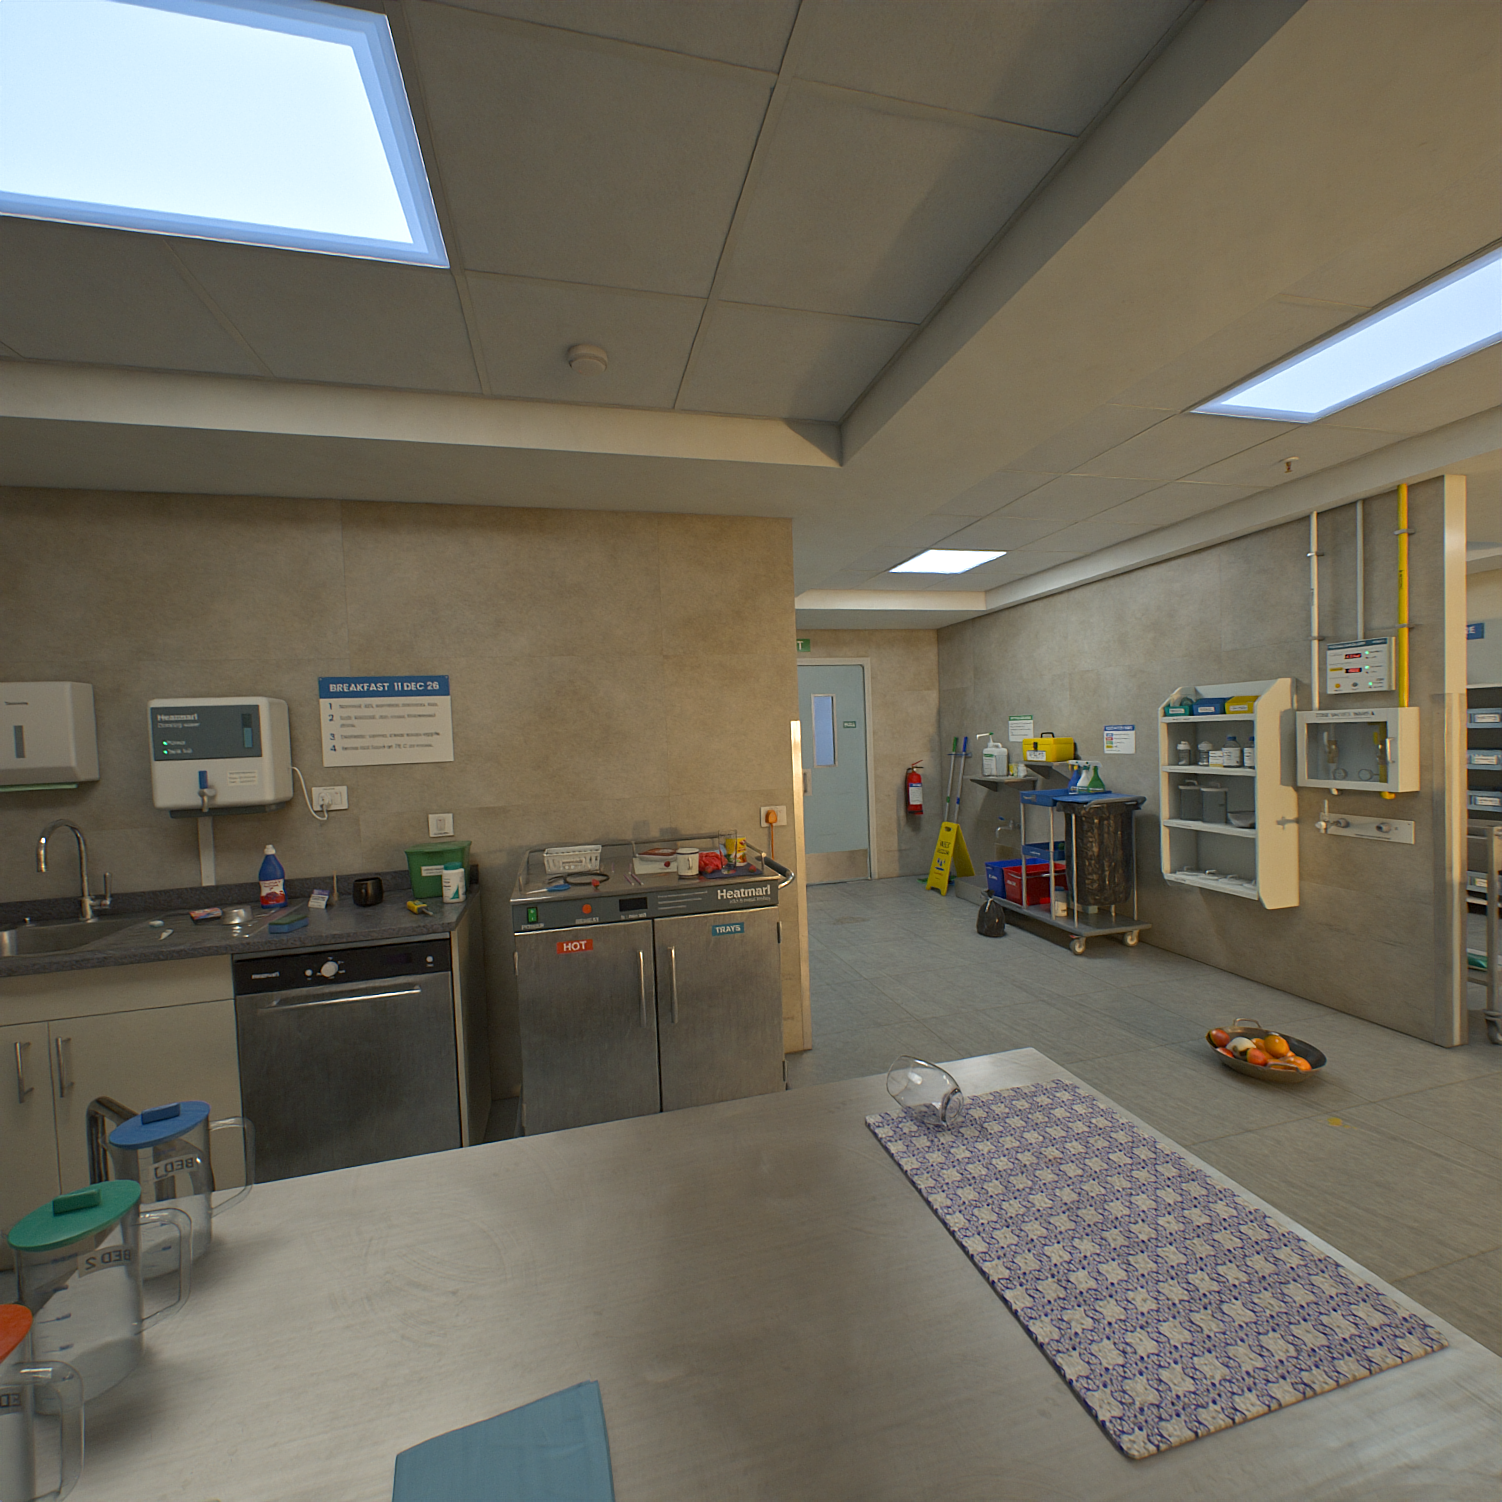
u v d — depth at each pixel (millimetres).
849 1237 809
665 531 2897
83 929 2310
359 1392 639
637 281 1649
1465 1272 1748
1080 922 4363
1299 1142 2303
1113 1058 2924
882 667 6548
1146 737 4319
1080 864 4246
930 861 6726
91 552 2400
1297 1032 3093
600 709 2848
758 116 1221
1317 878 3364
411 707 2662
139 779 2451
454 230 1457
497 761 2752
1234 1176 2146
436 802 2699
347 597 2603
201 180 1305
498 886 2765
